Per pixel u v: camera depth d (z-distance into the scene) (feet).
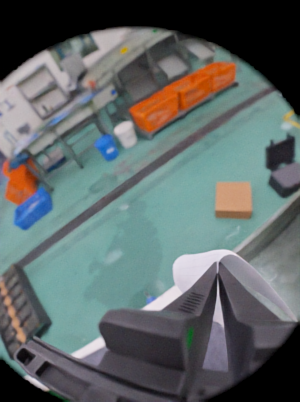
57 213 7.654
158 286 4.197
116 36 11.498
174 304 0.233
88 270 5.270
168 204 5.494
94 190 7.511
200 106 8.183
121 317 0.166
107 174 7.816
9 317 4.816
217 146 6.106
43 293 5.441
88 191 7.649
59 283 5.420
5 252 7.695
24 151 7.309
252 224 4.107
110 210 6.395
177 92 7.184
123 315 0.168
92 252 5.607
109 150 7.864
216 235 4.336
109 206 6.542
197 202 5.111
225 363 1.029
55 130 7.420
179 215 5.104
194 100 7.823
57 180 9.490
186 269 0.582
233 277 0.279
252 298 0.214
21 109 12.106
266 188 4.460
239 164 5.273
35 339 0.249
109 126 10.955
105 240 5.677
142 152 7.718
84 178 8.418
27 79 10.926
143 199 6.049
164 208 5.466
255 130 5.829
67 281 5.342
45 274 5.878
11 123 12.353
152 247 4.859
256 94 7.165
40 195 8.444
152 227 5.239
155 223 5.278
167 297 1.458
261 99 6.770
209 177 5.456
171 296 1.450
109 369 0.165
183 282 0.638
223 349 1.086
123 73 7.814
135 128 8.635
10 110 11.682
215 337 1.151
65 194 8.288
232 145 5.848
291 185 3.777
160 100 8.212
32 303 4.856
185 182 5.732
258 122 6.004
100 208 6.691
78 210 7.158
